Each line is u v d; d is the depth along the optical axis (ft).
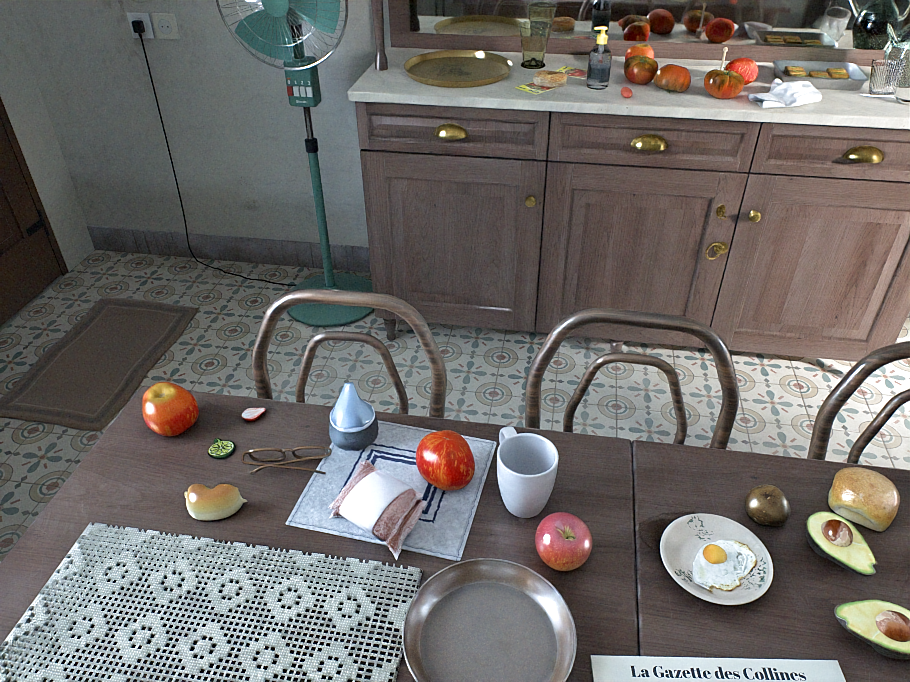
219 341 8.656
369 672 2.767
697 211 6.925
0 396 7.871
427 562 3.166
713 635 2.882
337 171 9.096
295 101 7.683
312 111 8.672
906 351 3.766
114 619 2.938
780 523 3.264
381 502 3.140
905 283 7.005
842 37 7.126
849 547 3.076
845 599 3.009
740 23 7.201
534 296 7.798
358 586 3.045
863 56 7.204
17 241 9.040
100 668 2.786
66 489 3.516
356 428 3.608
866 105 6.329
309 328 8.860
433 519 3.348
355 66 8.260
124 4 8.271
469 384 7.990
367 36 8.037
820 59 7.284
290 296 4.221
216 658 2.802
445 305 8.070
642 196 6.942
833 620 2.932
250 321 8.986
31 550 3.229
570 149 6.768
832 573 3.110
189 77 8.671
